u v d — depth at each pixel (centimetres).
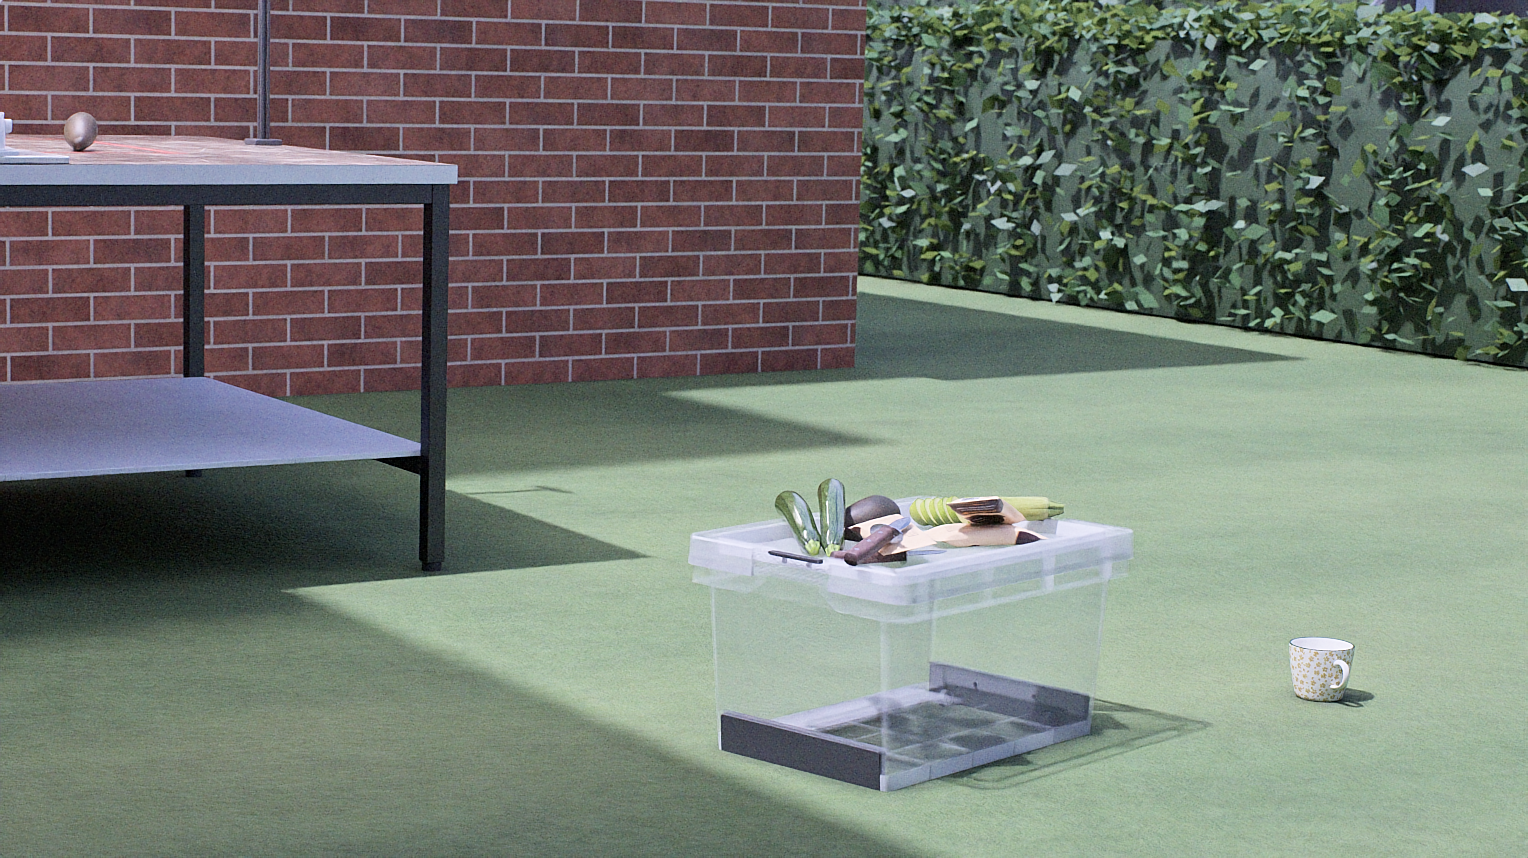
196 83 729.3
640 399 771.0
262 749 382.0
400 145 765.5
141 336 729.8
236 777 367.2
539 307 797.4
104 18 712.8
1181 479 653.2
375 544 538.8
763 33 829.1
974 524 398.2
